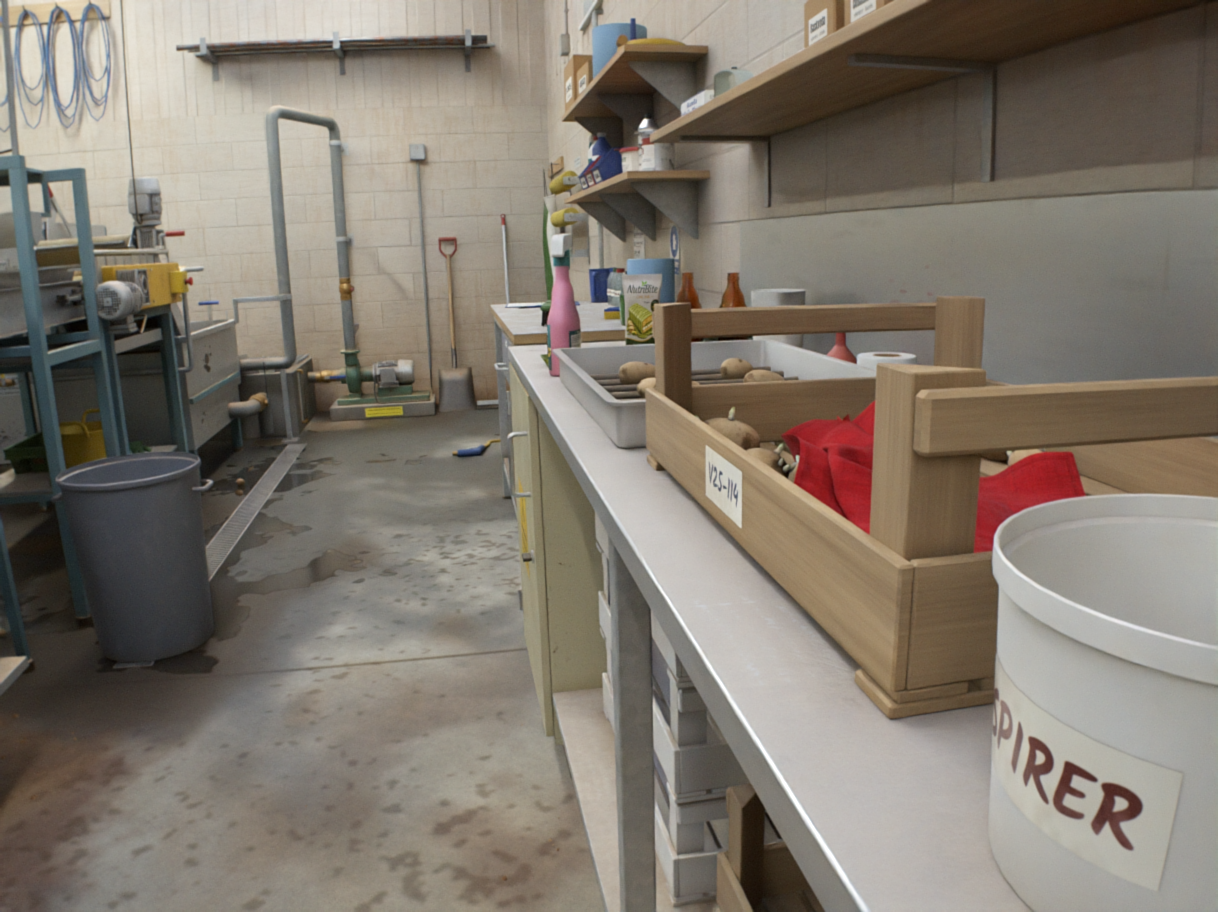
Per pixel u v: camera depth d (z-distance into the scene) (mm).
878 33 1054
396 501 4225
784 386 1033
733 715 482
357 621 2850
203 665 2540
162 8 5835
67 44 5753
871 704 478
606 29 3040
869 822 378
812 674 515
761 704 483
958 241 1319
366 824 1812
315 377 6335
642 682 1009
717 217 2590
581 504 1826
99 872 1630
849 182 1721
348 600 3026
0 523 2383
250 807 1863
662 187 2743
